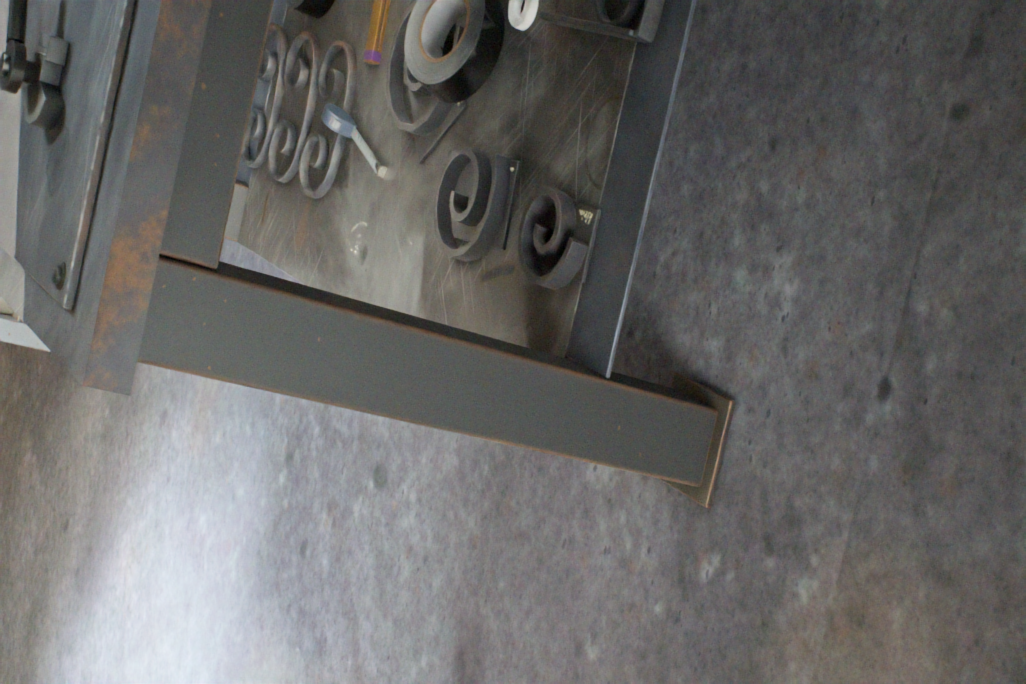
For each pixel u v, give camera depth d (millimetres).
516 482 2014
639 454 1630
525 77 1786
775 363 1647
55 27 1370
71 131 1286
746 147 1736
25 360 3869
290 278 2668
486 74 1827
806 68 1674
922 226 1506
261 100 2408
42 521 3577
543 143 1735
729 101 1772
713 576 1679
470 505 2096
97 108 1238
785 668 1571
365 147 2071
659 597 1747
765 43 1736
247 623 2610
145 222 1205
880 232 1550
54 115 1314
